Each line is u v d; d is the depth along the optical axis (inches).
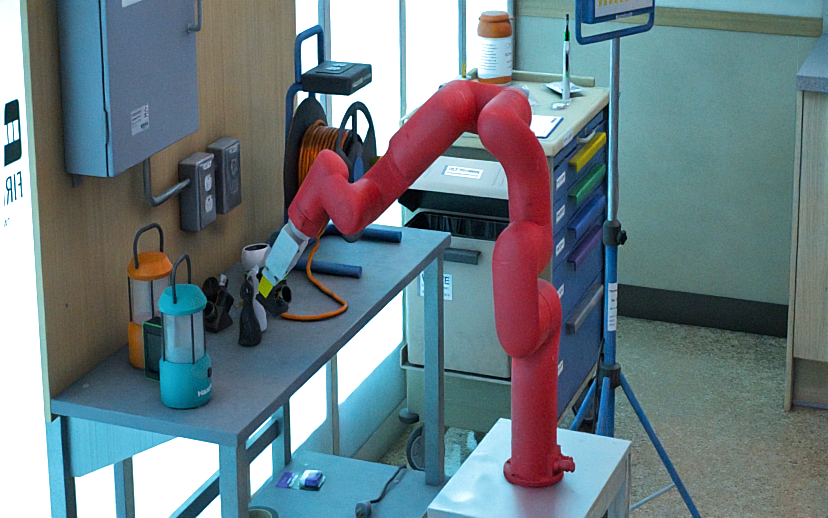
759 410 216.39
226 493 123.74
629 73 240.49
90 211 131.20
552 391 126.90
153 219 140.88
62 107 126.15
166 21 131.58
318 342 137.43
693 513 172.98
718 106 236.34
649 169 242.32
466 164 183.85
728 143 236.88
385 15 197.29
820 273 210.54
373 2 193.53
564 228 191.23
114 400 127.11
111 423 125.61
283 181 152.69
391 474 169.64
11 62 125.67
